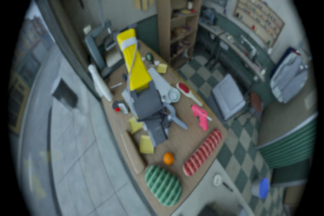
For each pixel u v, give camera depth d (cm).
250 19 88.9
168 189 37.8
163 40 138.4
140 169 45.3
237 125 146.0
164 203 36.2
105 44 64.3
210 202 49.1
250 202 85.2
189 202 51.0
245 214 31.3
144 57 86.2
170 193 37.0
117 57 78.0
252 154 120.0
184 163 47.2
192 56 221.2
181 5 124.6
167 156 47.4
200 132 56.4
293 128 36.3
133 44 24.5
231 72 175.3
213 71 200.3
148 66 80.5
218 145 52.2
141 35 121.8
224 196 49.0
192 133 56.4
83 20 55.3
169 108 60.3
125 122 60.7
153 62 80.0
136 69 23.3
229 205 45.2
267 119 111.5
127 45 23.6
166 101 65.7
